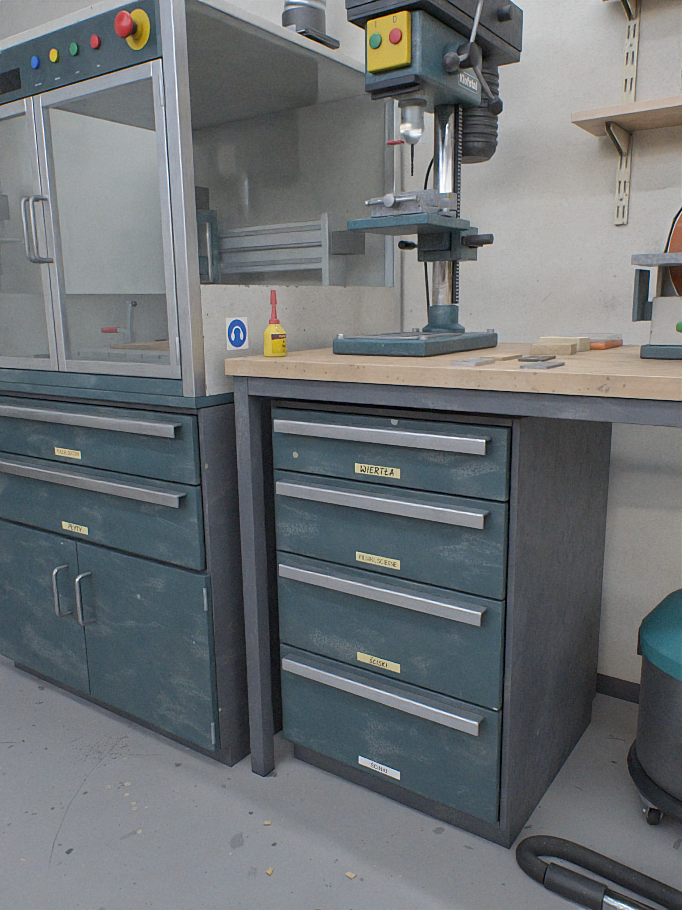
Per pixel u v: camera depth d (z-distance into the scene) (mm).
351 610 1343
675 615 1267
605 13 1527
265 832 1346
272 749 1514
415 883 1222
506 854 1283
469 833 1335
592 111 1407
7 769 1543
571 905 1173
